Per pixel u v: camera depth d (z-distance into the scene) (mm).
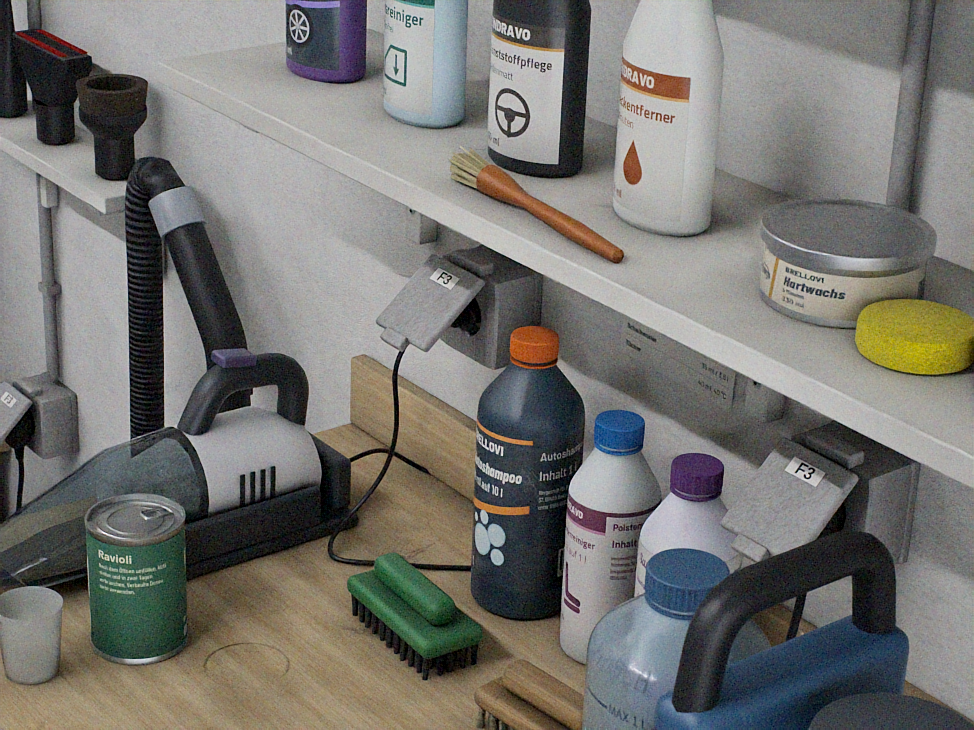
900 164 1365
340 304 2012
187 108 2172
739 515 1436
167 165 2111
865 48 1393
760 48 1472
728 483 1606
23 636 1632
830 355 1218
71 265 2492
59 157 2280
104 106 2162
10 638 1628
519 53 1465
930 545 1447
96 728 1520
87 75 2259
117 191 2185
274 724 1533
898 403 1160
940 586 1448
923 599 1464
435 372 1904
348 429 1995
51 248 2506
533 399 1611
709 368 1590
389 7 1581
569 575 1603
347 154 1531
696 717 1083
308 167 2003
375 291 1955
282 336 2117
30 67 2302
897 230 1284
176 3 2141
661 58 1347
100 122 2170
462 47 1577
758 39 1472
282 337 2118
